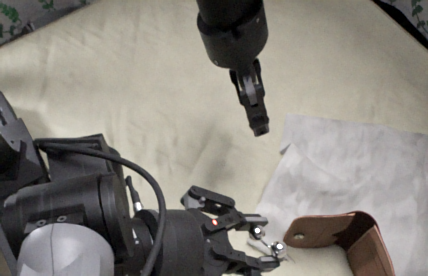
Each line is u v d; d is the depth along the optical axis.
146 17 0.794
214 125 0.691
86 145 0.296
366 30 0.731
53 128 0.721
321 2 0.765
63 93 0.747
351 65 0.707
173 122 0.701
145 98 0.725
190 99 0.715
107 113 0.721
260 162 0.657
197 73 0.733
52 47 0.790
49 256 0.197
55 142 0.286
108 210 0.226
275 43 0.741
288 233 0.554
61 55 0.780
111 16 0.804
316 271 0.586
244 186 0.645
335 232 0.537
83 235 0.207
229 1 0.372
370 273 0.522
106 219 0.227
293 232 0.546
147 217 0.340
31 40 0.802
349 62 0.710
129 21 0.795
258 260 0.402
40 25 0.974
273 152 0.661
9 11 0.773
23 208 0.226
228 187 0.647
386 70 0.697
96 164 0.294
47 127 0.723
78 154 0.296
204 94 0.715
